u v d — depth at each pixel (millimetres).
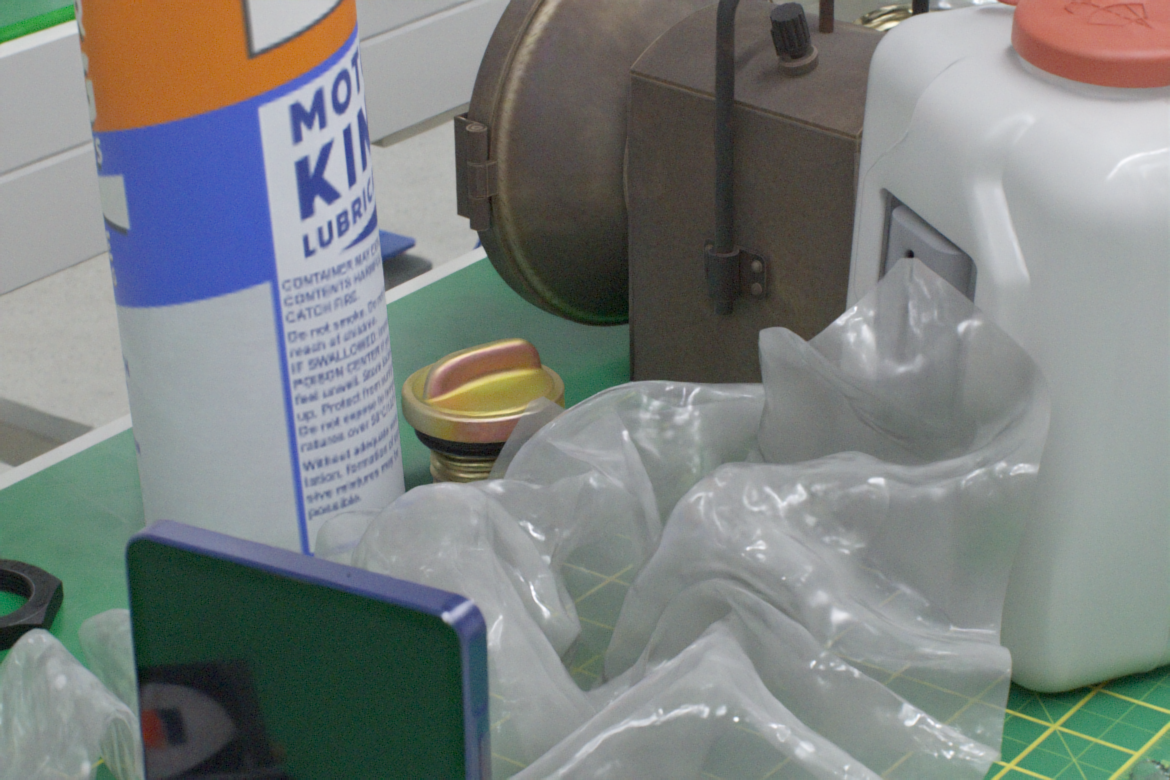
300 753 544
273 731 545
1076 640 777
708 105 928
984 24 788
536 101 961
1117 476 753
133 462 957
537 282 996
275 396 846
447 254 3346
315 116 825
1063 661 780
